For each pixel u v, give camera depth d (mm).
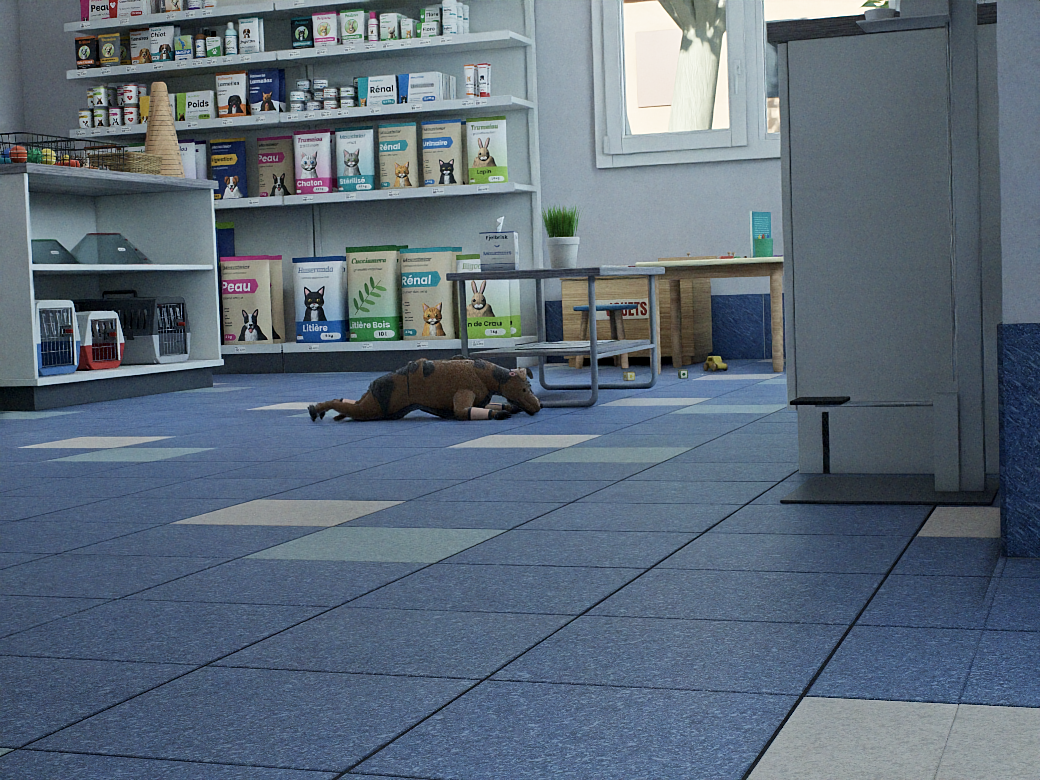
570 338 7526
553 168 7906
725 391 5518
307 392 6325
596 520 2610
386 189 7815
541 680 1563
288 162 8204
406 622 1860
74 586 2177
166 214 7019
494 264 5155
